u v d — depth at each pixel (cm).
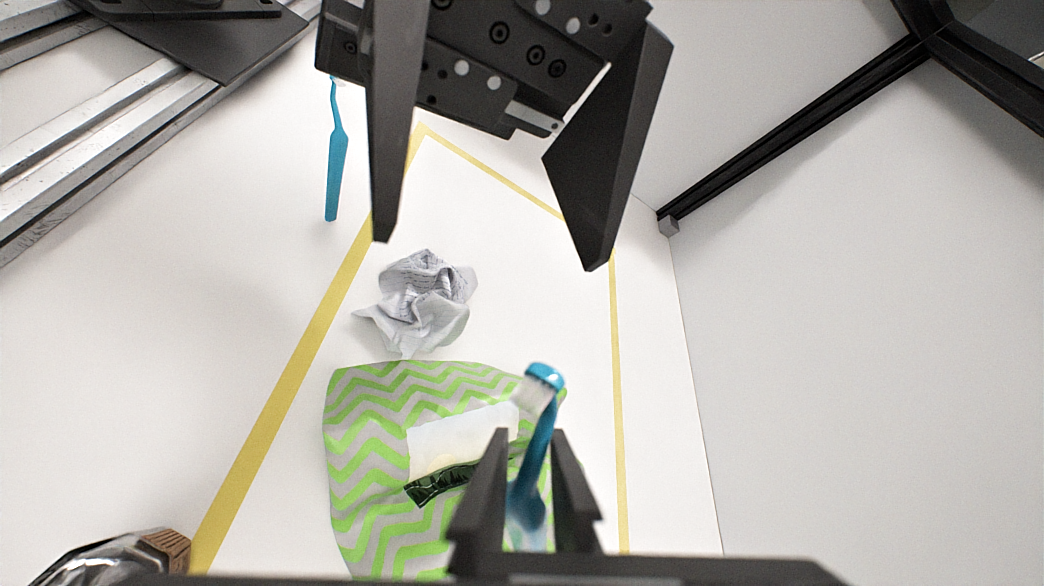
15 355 25.1
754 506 53.9
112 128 31.1
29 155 27.2
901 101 61.6
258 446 30.1
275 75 48.1
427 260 44.8
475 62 14.3
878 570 41.4
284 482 30.0
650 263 83.3
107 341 27.9
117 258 30.5
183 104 36.3
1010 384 39.4
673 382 67.2
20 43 32.2
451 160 60.4
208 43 39.4
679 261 88.3
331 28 17.6
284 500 29.5
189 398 29.1
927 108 57.9
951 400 42.4
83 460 24.7
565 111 19.0
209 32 40.1
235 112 42.5
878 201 57.9
